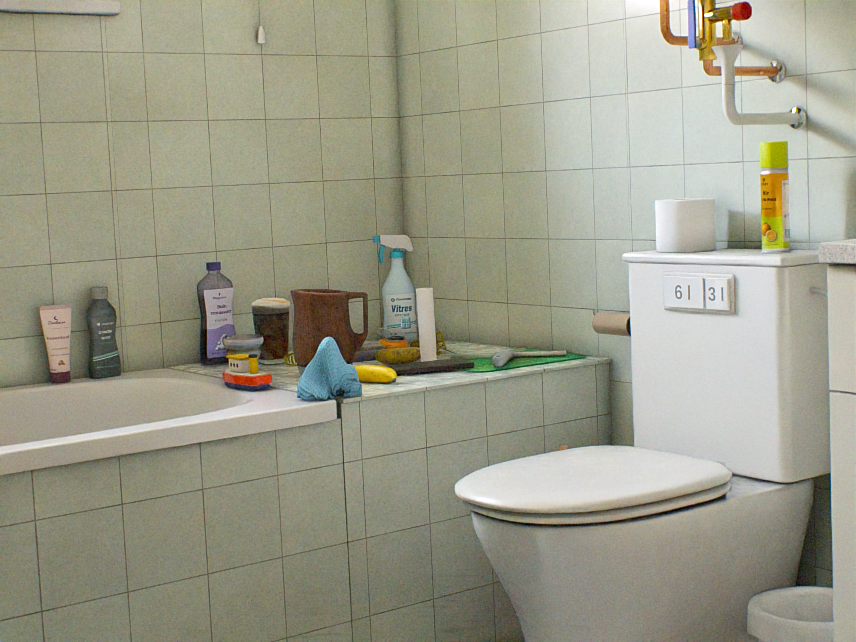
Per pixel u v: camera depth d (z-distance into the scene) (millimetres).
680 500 2287
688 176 2769
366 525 2650
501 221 3247
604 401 2997
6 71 2939
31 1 2940
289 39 3334
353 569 2638
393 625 2699
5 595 2244
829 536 2574
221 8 3224
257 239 3311
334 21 3405
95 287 3043
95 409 2977
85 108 3045
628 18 2860
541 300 3160
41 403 2931
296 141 3360
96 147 3064
